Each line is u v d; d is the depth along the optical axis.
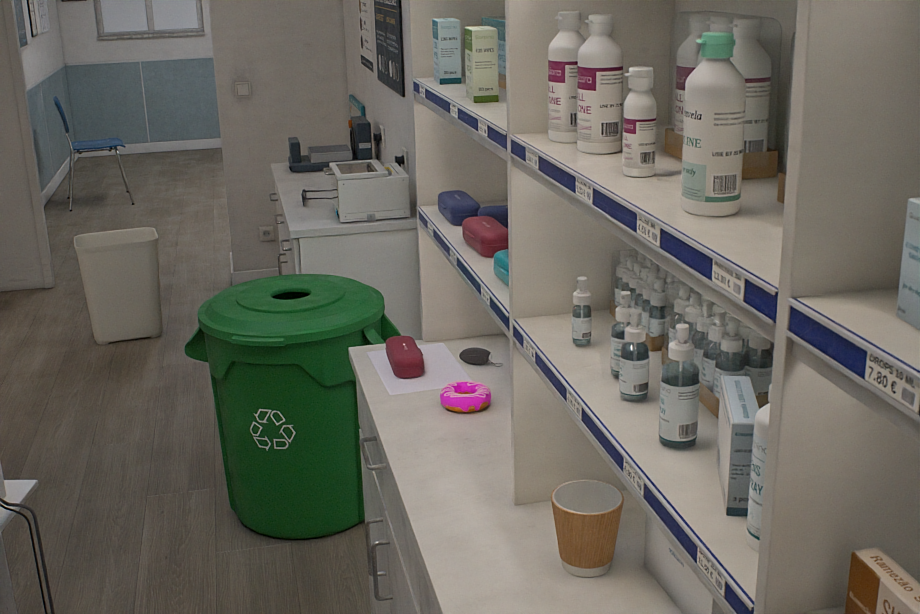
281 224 4.541
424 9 2.214
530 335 1.534
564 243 1.587
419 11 2.213
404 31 3.817
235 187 5.785
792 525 0.847
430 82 2.169
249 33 5.555
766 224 0.989
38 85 8.421
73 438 4.108
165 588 3.103
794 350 0.791
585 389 1.340
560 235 1.582
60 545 3.346
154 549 3.313
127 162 9.847
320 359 3.133
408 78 3.827
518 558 1.558
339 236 3.697
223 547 3.316
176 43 10.086
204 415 4.290
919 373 0.637
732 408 1.030
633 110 1.185
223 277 6.159
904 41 0.738
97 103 10.089
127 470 3.837
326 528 3.343
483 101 1.849
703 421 1.239
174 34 10.033
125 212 7.851
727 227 0.982
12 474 3.825
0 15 5.570
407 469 1.839
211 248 6.791
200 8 10.121
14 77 5.661
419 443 1.936
